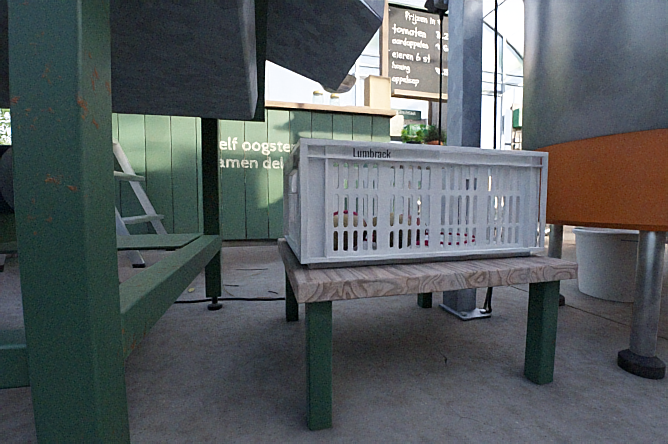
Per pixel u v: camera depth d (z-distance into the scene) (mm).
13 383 175
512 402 401
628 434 336
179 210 1693
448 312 738
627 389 420
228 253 1579
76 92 170
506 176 450
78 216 175
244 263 1325
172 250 1652
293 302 683
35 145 167
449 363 504
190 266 435
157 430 350
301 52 559
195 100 579
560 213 547
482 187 440
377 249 405
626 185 454
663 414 365
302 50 551
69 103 170
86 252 177
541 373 435
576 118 511
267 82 3993
